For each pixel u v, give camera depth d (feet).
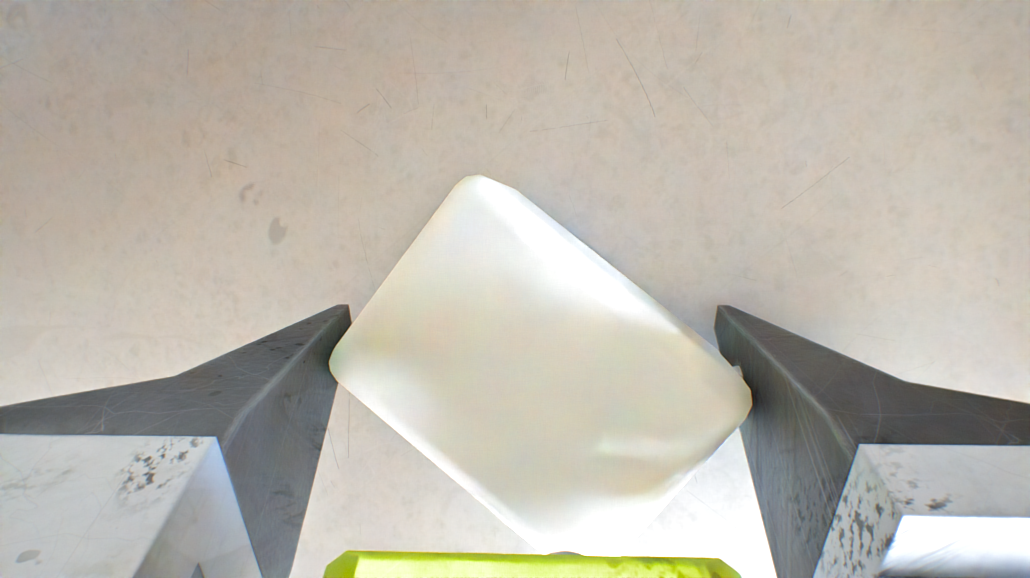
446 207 0.392
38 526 0.236
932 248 0.466
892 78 0.459
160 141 0.560
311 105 0.534
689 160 0.488
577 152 0.501
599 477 0.388
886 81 0.460
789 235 0.481
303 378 0.378
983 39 0.448
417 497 0.551
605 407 0.384
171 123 0.557
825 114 0.469
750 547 0.508
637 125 0.492
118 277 0.580
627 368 0.379
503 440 0.396
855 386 0.320
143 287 0.577
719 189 0.486
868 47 0.460
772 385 0.355
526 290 0.385
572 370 0.385
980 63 0.449
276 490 0.338
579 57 0.494
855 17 0.460
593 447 0.387
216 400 0.312
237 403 0.308
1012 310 0.461
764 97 0.475
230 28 0.540
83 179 0.576
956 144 0.457
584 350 0.382
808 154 0.474
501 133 0.510
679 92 0.485
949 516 0.231
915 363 0.475
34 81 0.575
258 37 0.536
